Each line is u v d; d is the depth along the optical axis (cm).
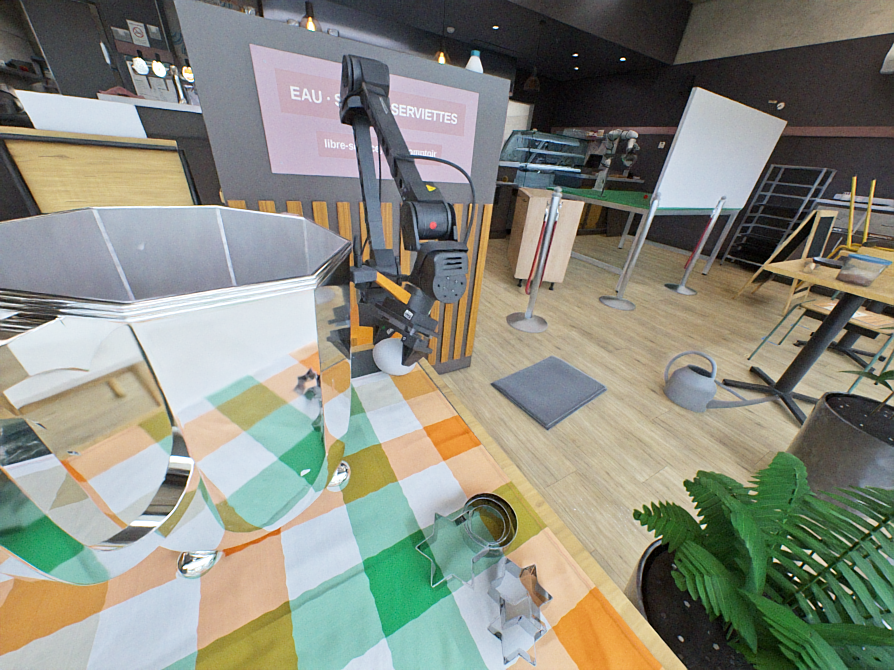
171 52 357.6
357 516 33.9
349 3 406.2
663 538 51.2
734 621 40.3
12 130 77.9
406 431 44.7
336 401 28.2
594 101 626.4
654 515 54.6
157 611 25.9
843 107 371.6
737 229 474.3
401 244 128.1
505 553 32.1
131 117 85.9
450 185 127.6
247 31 81.0
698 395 165.4
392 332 57.6
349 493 36.1
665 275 391.9
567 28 411.5
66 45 316.2
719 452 146.2
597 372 193.7
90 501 32.8
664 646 27.1
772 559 52.2
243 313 17.2
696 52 477.8
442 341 165.0
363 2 398.9
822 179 395.2
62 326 14.1
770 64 415.2
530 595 29.2
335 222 112.8
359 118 71.3
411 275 51.6
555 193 196.0
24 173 81.8
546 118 705.1
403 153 53.6
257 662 23.9
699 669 50.1
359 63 60.9
